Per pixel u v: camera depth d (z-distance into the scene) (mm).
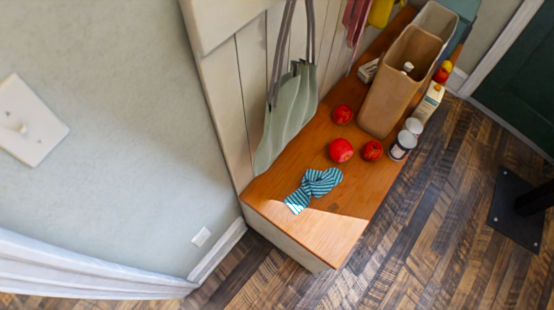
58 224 380
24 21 201
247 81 611
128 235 579
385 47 1382
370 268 1345
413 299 1272
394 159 1092
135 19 313
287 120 722
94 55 294
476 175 1579
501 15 1266
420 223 1448
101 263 514
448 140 1684
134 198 528
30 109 252
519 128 1668
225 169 831
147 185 543
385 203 1497
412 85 828
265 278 1319
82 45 273
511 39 1308
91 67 300
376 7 793
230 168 820
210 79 497
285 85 610
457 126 1735
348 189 1041
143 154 481
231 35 470
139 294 775
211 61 469
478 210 1479
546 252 1350
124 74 350
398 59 1108
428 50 982
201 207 842
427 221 1453
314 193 1018
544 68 1287
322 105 1204
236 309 1250
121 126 399
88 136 353
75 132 330
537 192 1302
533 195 1329
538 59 1282
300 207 1004
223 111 602
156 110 447
